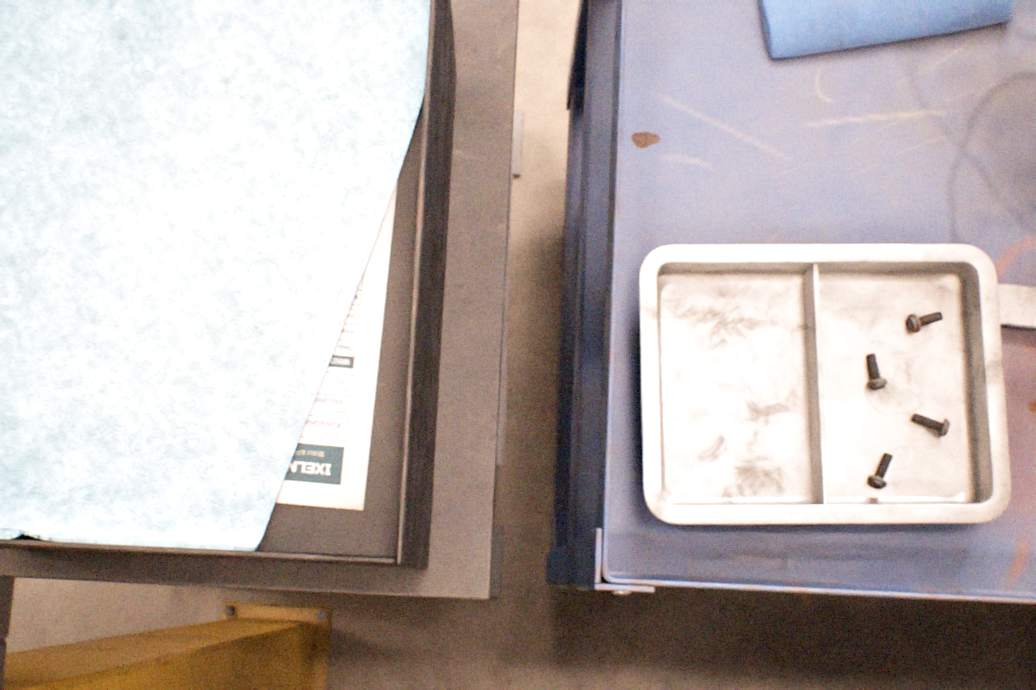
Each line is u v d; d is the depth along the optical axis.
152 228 0.652
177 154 0.659
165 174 0.657
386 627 1.621
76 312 0.638
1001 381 0.782
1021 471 0.808
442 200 0.760
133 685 0.808
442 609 1.625
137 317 0.644
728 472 0.802
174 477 0.632
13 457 0.625
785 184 0.837
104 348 0.640
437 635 1.620
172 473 0.632
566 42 1.752
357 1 0.673
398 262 0.653
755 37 0.854
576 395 1.108
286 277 0.649
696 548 0.798
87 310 0.639
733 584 0.746
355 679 1.610
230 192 0.656
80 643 0.981
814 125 0.844
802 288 0.822
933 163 0.841
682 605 1.629
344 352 0.645
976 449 0.798
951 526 0.802
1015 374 0.818
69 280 0.638
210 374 0.640
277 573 0.803
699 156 0.840
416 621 1.623
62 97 0.648
